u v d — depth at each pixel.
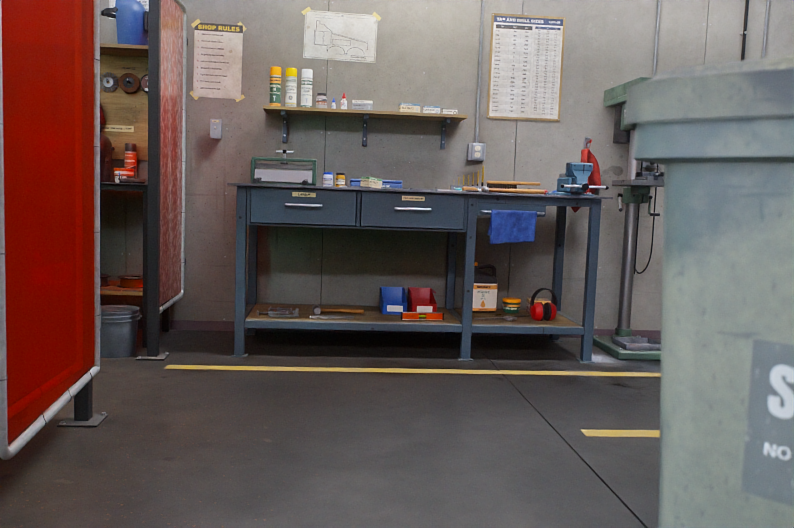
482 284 4.269
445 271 4.524
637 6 4.460
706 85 0.713
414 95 4.402
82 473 2.181
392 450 2.473
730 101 0.698
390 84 4.384
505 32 4.404
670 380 0.801
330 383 3.311
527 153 4.494
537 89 4.453
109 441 2.460
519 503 2.080
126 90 4.203
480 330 3.875
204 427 2.640
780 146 0.676
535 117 4.469
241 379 3.324
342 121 4.382
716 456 0.760
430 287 4.526
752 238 0.722
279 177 3.781
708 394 0.762
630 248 4.281
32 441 2.434
